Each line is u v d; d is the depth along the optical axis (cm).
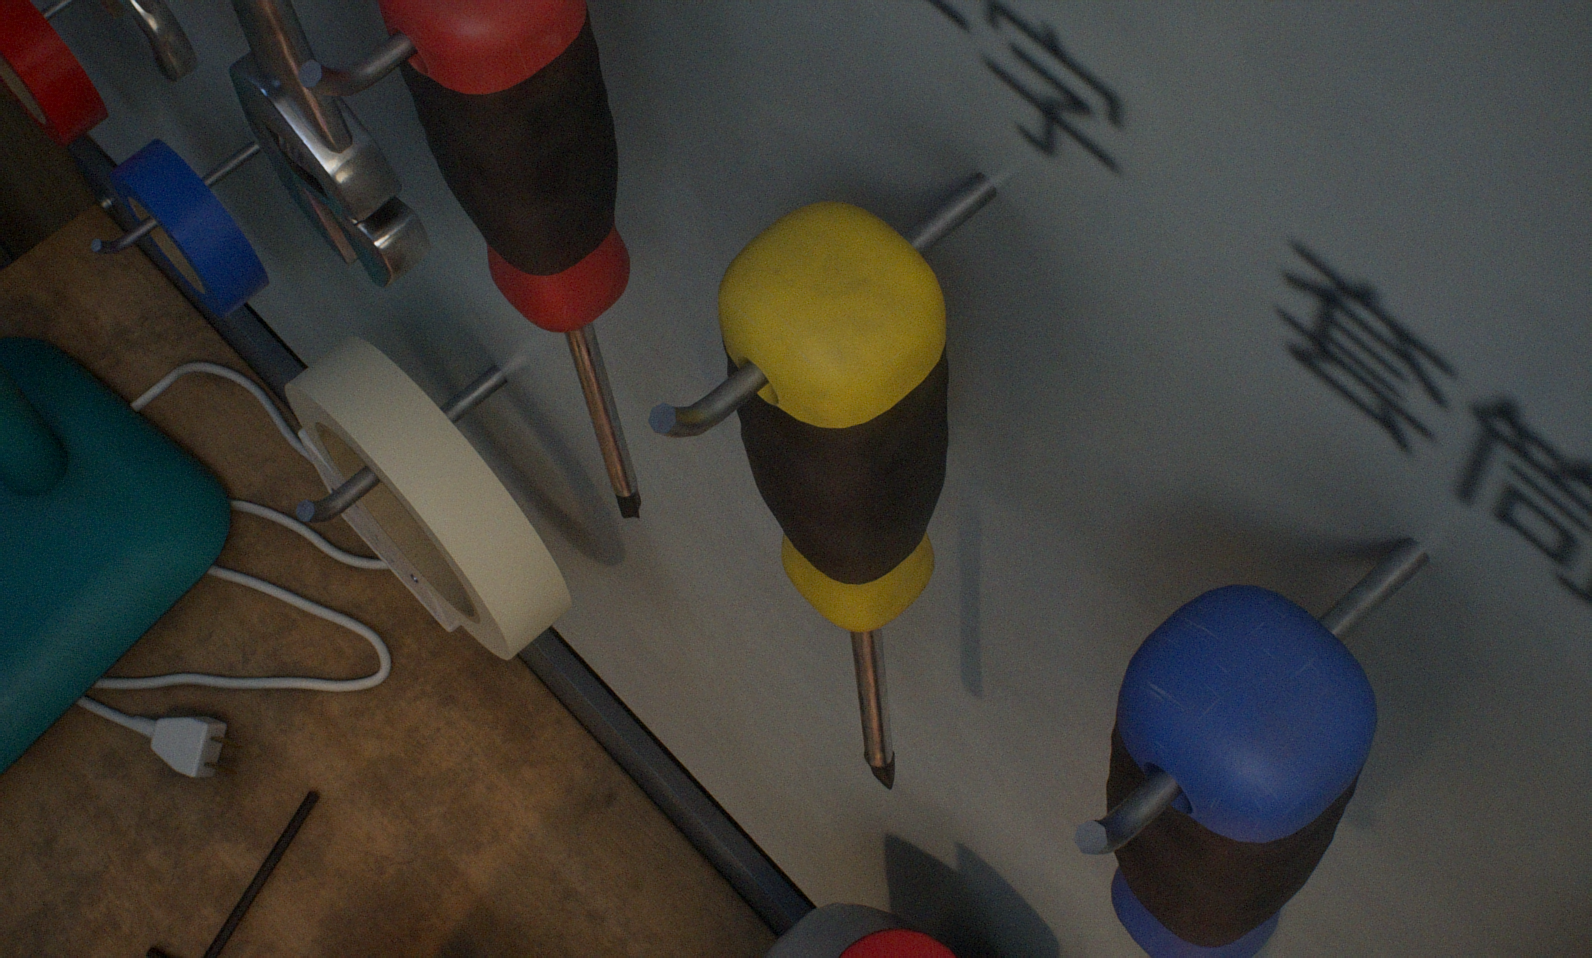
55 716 114.8
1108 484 40.0
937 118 35.7
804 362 33.8
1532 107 24.2
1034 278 36.8
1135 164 31.7
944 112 35.4
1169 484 37.9
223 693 116.3
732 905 109.5
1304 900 46.0
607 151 41.4
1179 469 37.2
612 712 107.8
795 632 65.0
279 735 115.1
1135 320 34.9
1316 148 27.9
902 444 36.1
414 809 112.8
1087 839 30.3
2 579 115.9
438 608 107.5
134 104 95.6
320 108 53.4
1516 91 24.2
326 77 36.9
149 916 111.3
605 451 52.1
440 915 110.3
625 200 51.1
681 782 106.0
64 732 116.0
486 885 110.8
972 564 48.7
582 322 45.3
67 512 117.4
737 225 46.3
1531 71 23.8
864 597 41.2
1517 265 26.2
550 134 39.7
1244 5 27.1
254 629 117.8
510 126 38.9
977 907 69.7
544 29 37.6
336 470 78.6
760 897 105.6
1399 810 39.2
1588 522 28.6
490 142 39.2
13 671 113.8
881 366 33.9
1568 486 28.3
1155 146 31.0
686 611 74.9
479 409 80.1
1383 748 38.1
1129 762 32.3
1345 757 30.7
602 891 110.2
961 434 44.1
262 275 80.4
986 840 63.4
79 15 92.0
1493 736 34.6
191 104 85.3
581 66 39.1
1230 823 31.0
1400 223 27.6
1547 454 28.2
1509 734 34.1
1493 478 29.7
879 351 33.9
